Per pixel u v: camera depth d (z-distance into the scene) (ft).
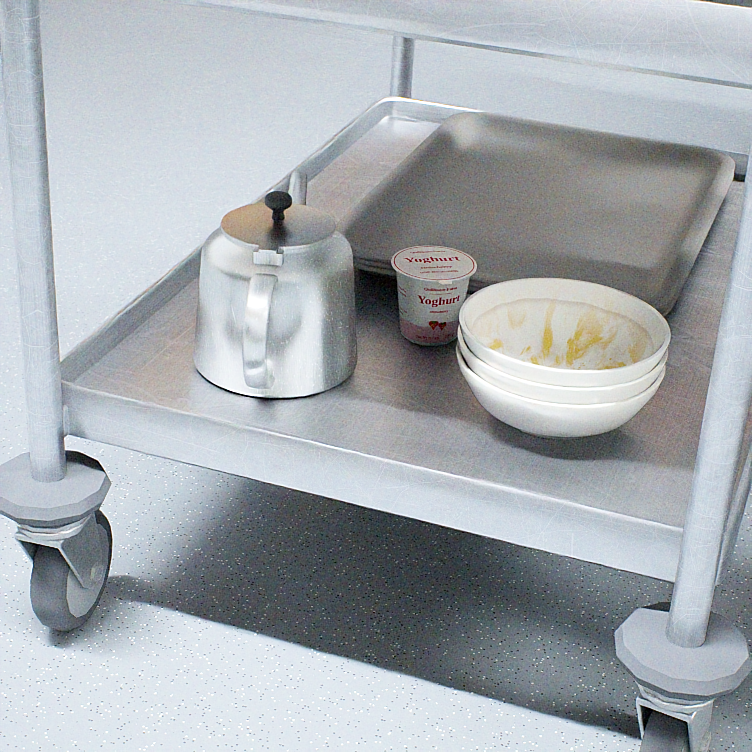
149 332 3.968
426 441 3.549
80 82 7.827
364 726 3.643
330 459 3.379
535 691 3.786
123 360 3.826
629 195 4.867
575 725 3.682
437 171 4.958
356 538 4.334
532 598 4.124
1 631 3.891
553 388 3.375
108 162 6.845
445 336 3.964
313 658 3.857
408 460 3.471
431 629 3.984
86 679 3.744
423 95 7.912
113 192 6.535
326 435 3.551
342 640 3.926
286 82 7.992
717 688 3.103
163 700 3.690
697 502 3.011
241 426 3.432
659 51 2.723
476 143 5.229
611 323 3.734
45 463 3.577
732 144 7.470
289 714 3.667
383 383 3.786
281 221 3.663
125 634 3.905
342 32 8.871
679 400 3.783
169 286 4.123
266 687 3.750
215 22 8.927
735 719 3.730
